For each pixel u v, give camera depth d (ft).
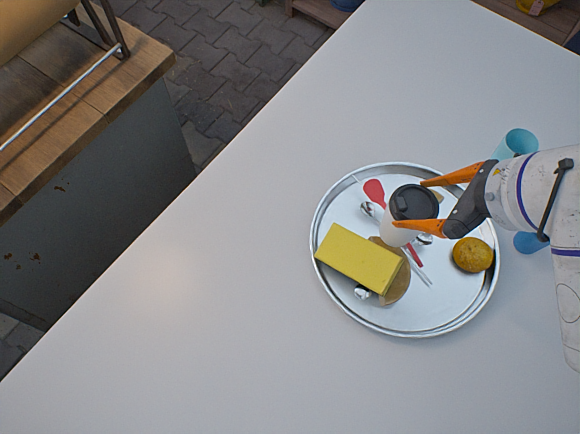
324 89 3.866
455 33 4.127
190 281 3.178
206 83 7.439
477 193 2.106
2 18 2.857
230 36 7.847
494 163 2.248
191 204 3.420
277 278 3.189
